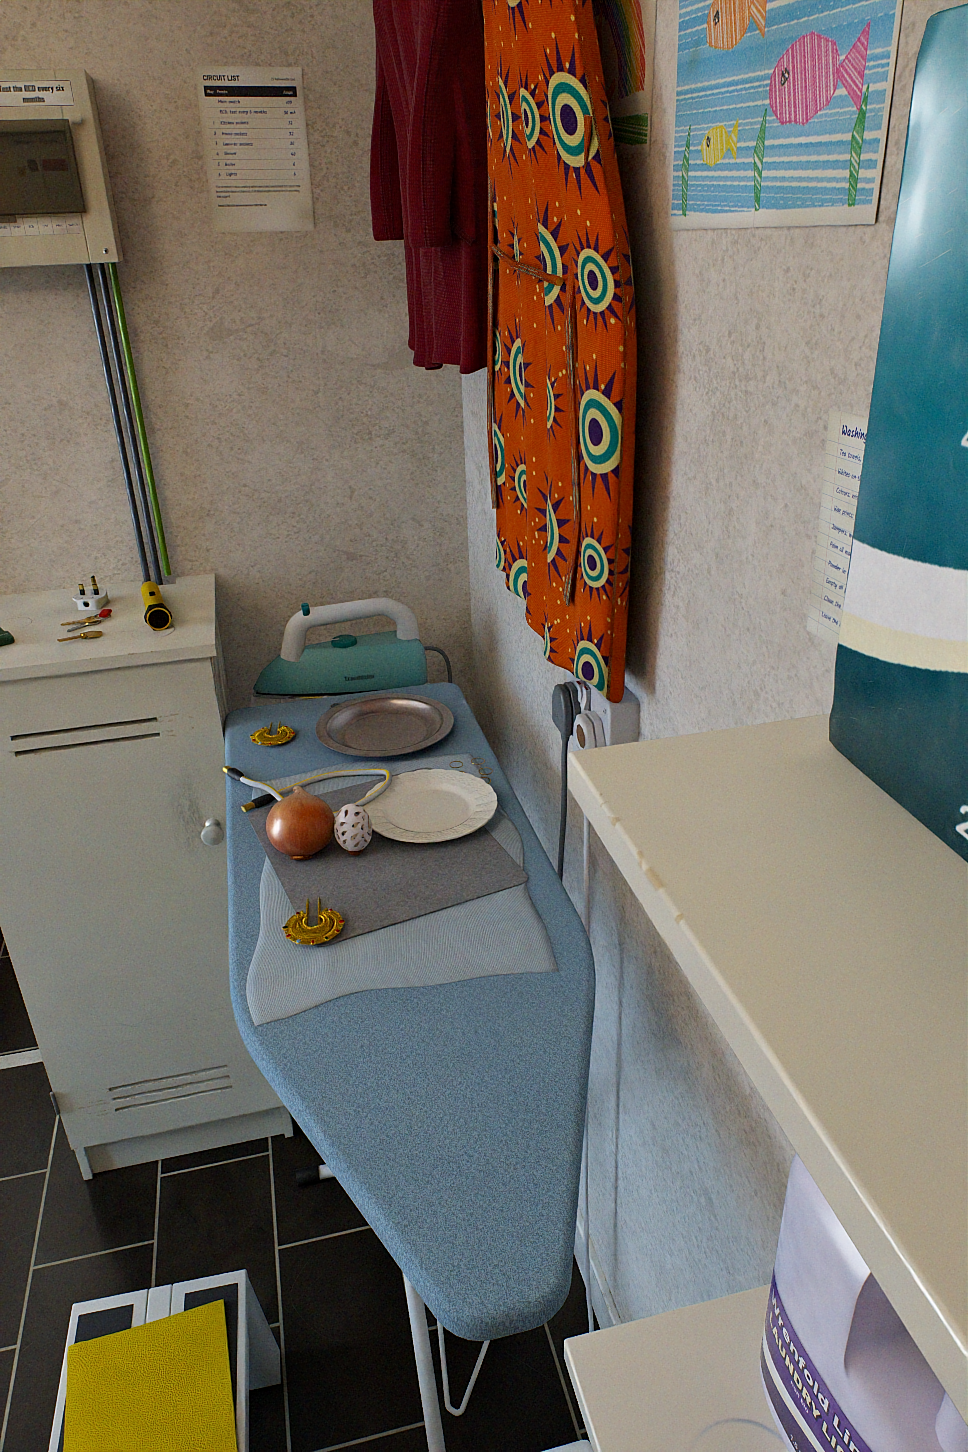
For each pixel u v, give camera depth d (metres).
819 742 0.415
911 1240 0.215
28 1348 1.550
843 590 0.645
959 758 0.331
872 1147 0.236
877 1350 0.462
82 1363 1.286
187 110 1.407
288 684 1.604
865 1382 0.456
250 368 1.574
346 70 1.432
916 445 0.331
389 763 1.374
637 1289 1.357
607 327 0.831
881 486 0.353
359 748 1.415
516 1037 0.913
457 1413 1.442
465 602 1.833
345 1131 0.824
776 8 0.628
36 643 1.438
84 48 1.349
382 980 0.985
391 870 1.146
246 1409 1.241
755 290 0.703
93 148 1.329
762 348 0.704
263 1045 0.913
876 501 0.357
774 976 0.290
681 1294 1.172
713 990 0.295
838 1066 0.259
